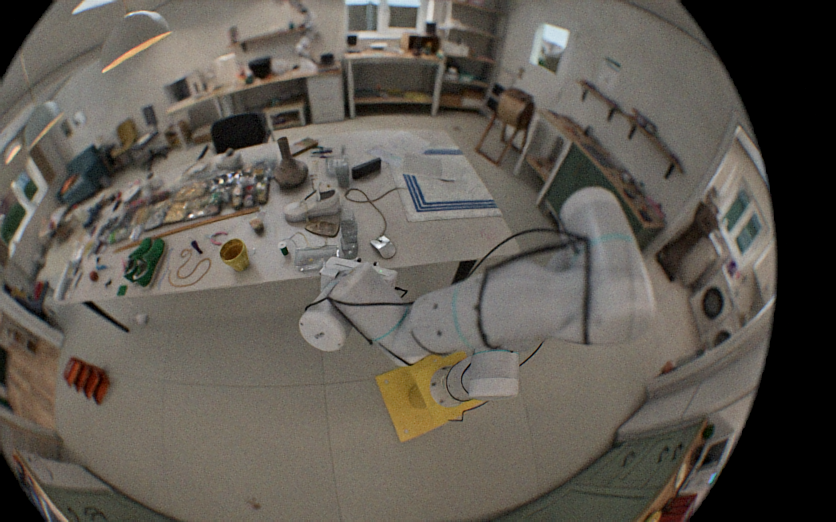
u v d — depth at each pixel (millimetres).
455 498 940
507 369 462
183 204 1076
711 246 931
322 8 2051
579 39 1110
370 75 3023
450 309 325
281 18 2069
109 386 1155
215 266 883
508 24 1947
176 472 927
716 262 950
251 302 1627
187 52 2044
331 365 1407
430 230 965
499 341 278
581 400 1158
